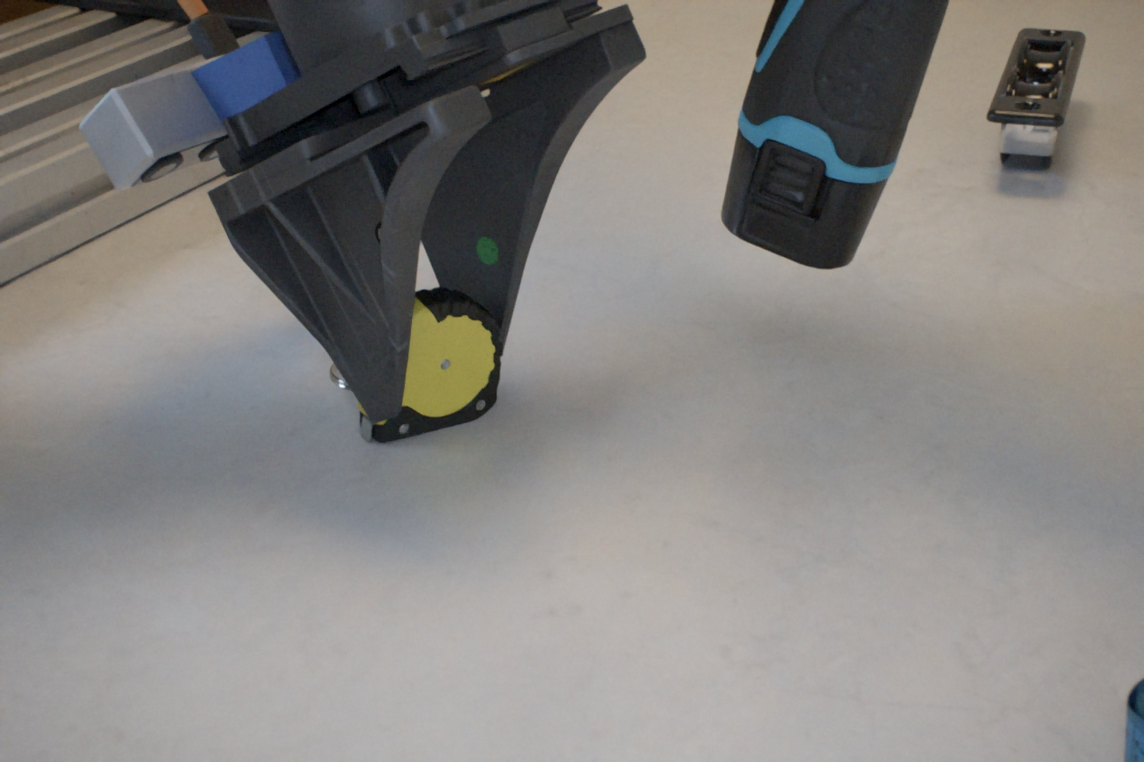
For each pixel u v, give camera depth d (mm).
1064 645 454
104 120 548
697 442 556
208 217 743
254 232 532
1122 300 645
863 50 540
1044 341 616
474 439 562
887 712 431
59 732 432
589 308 650
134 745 427
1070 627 462
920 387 587
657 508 521
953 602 473
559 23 505
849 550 498
